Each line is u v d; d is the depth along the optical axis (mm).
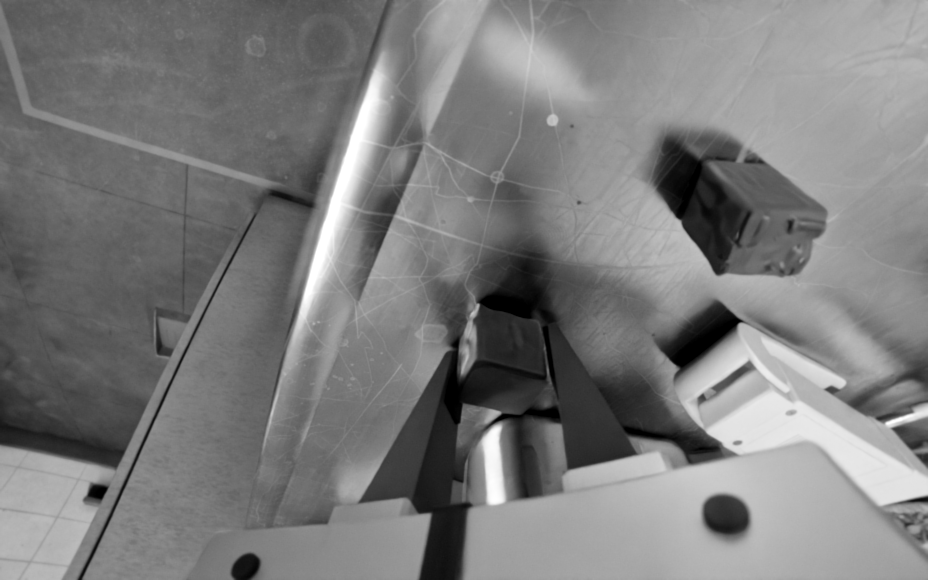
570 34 97
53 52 849
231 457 636
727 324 167
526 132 115
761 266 111
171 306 1406
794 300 157
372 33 846
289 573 75
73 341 1545
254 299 863
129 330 1494
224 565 83
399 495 108
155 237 1207
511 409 154
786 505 51
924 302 157
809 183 122
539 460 182
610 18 94
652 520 58
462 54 101
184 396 670
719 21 93
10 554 1744
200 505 571
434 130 115
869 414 219
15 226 1171
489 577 61
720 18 92
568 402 116
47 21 809
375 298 159
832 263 144
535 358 145
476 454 209
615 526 60
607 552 57
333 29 839
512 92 108
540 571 59
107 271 1297
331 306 156
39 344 1562
